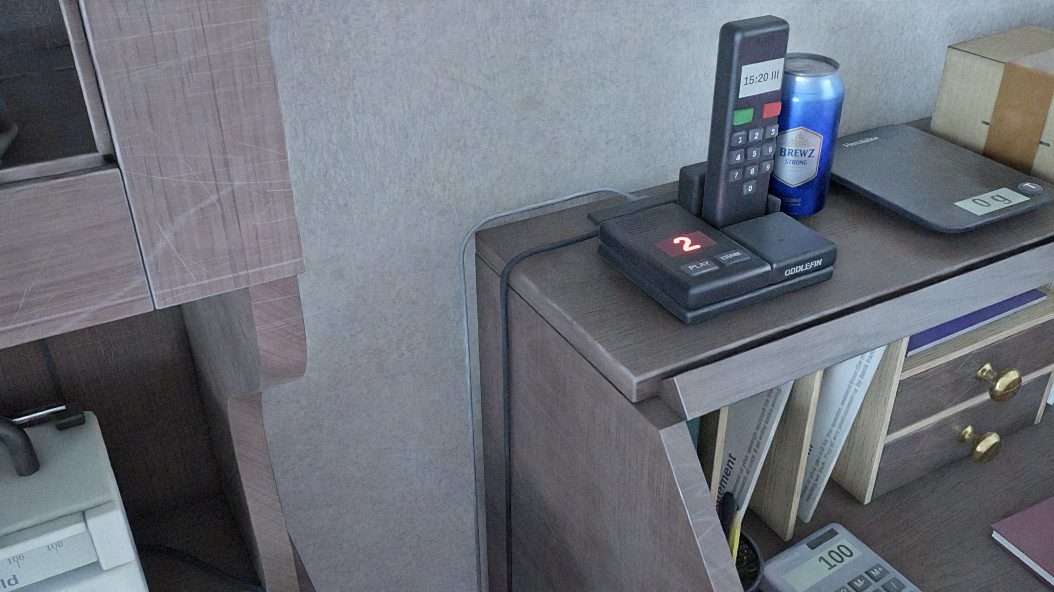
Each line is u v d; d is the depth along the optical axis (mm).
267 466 604
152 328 652
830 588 792
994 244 743
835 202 806
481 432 914
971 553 847
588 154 824
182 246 336
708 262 651
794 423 803
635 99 821
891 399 835
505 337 743
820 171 750
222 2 305
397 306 799
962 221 737
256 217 345
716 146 680
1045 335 919
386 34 686
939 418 892
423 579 969
